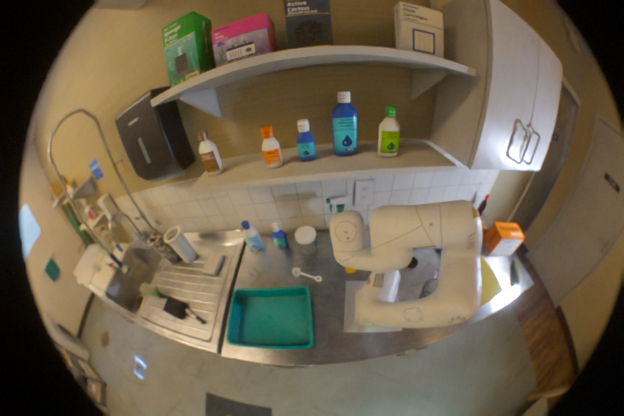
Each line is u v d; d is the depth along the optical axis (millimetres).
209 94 425
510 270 538
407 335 465
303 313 571
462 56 307
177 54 240
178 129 477
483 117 325
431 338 435
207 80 275
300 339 491
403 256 275
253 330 512
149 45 259
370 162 480
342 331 511
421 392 672
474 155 396
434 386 680
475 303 170
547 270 892
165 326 461
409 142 609
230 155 620
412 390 707
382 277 375
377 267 298
